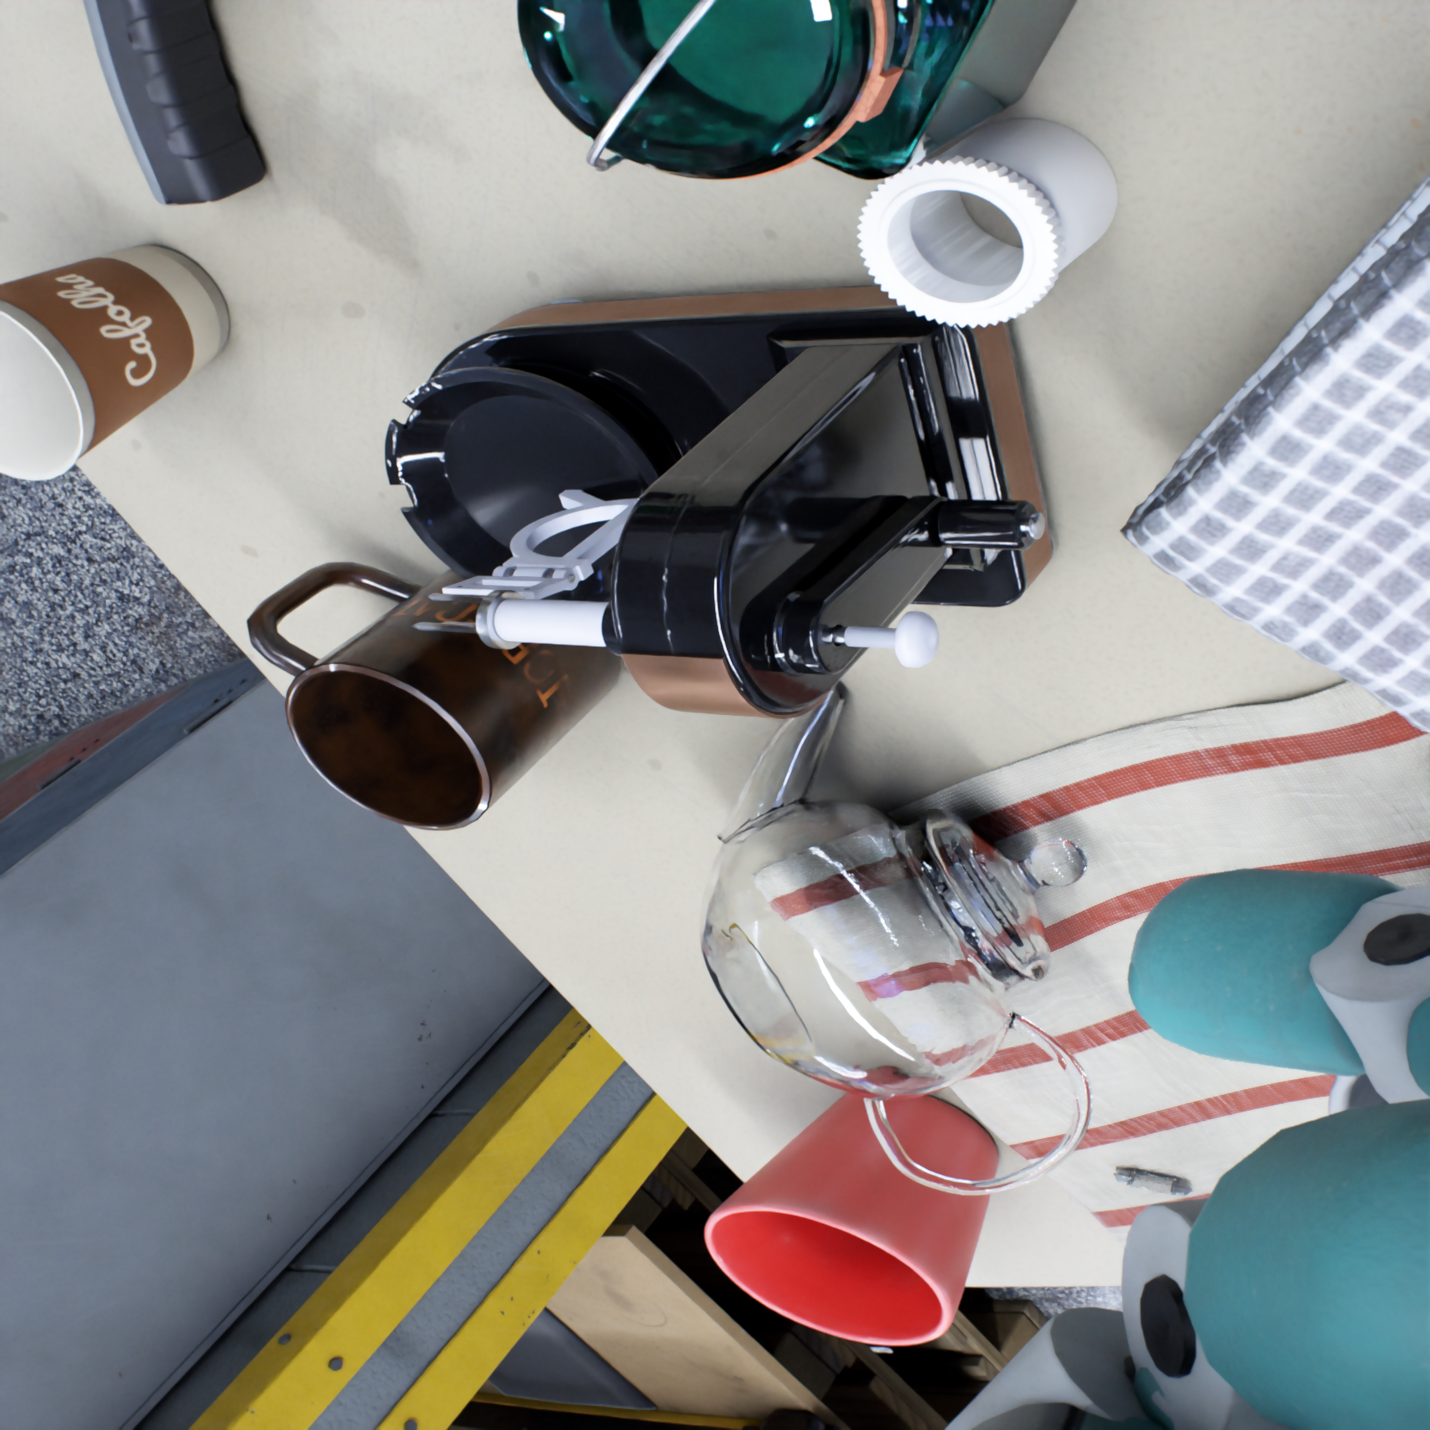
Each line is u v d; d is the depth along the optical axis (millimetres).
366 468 650
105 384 571
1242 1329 66
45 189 626
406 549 670
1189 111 431
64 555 2043
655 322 504
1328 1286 60
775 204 502
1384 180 421
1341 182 426
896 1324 730
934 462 474
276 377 639
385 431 633
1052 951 659
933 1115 742
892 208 426
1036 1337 86
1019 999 686
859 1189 695
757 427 426
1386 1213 60
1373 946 116
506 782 599
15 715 2341
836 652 413
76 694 2233
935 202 461
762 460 408
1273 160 430
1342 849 567
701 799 690
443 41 512
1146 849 605
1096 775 592
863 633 407
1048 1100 720
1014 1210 786
